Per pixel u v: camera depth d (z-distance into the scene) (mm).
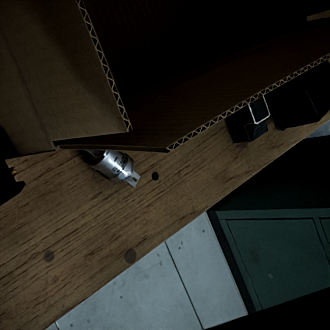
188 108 467
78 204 623
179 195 698
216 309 1885
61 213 611
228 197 1908
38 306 591
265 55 564
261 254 1782
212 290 1880
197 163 716
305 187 1729
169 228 688
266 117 725
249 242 1794
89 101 409
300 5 666
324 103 744
